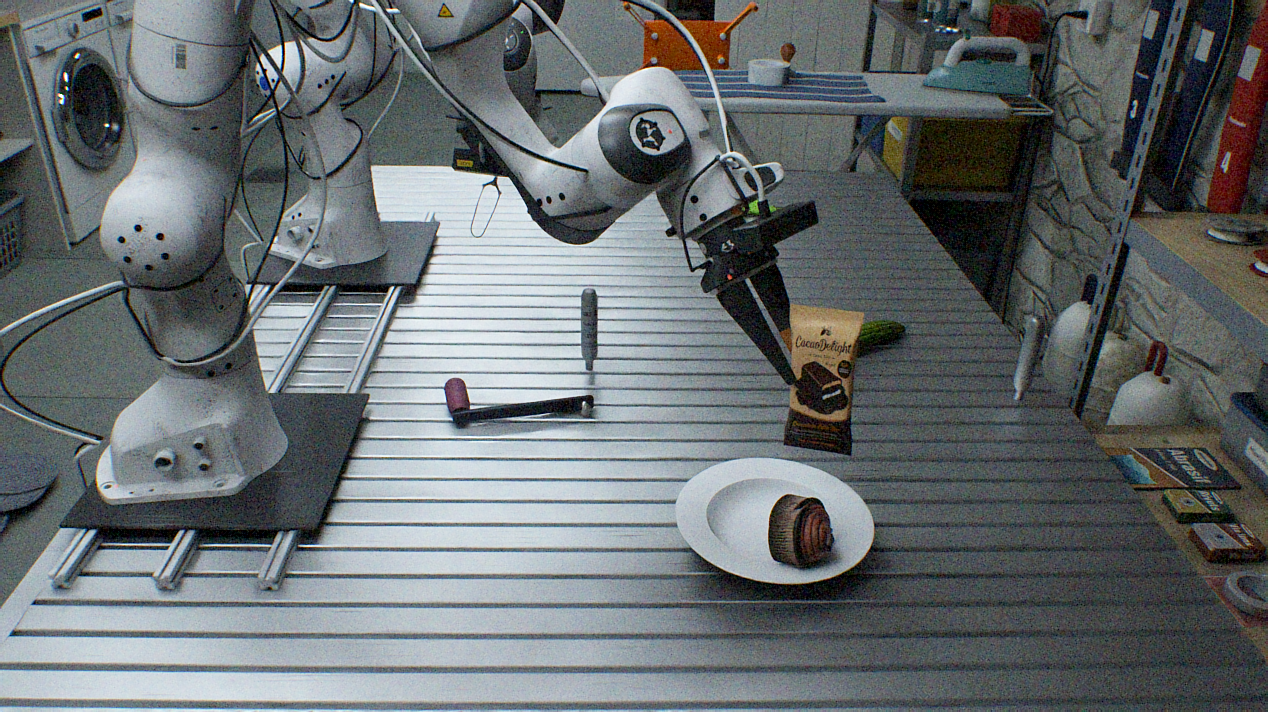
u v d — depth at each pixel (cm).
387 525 115.0
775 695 92.9
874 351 154.7
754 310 102.1
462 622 100.5
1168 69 144.9
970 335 161.1
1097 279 256.0
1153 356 206.4
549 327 159.5
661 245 191.5
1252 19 192.8
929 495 121.5
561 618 101.3
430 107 565.4
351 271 171.1
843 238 197.0
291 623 99.7
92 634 98.3
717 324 161.8
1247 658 98.0
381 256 177.2
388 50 167.9
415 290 170.9
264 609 101.4
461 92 97.4
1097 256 256.2
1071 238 271.2
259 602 102.6
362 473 122.9
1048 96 286.9
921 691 93.6
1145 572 109.6
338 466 119.7
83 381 285.5
